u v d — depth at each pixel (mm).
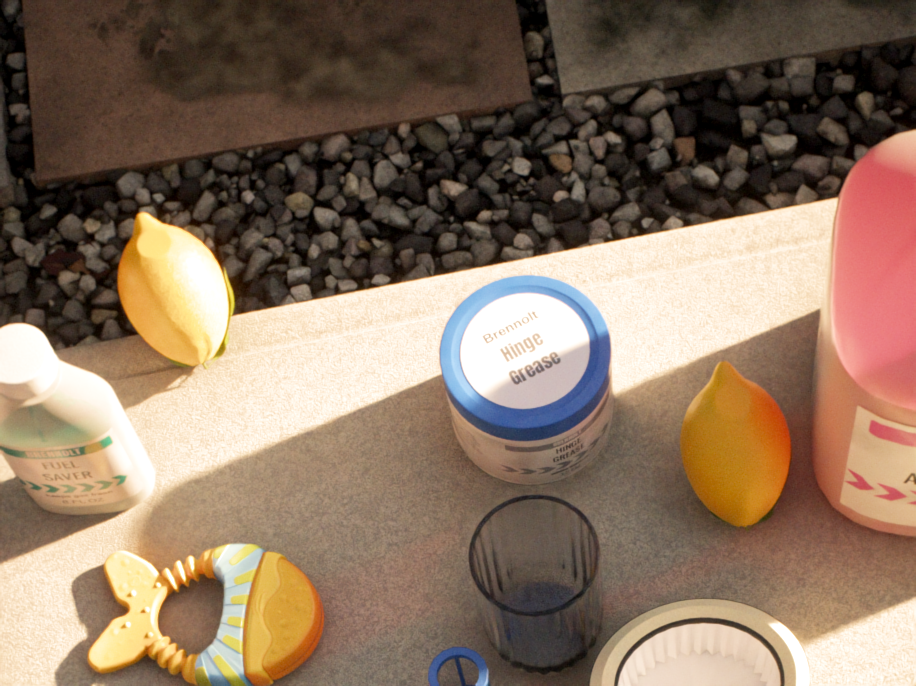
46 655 1187
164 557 1201
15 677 1184
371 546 1193
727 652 1143
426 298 1242
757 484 1138
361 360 1232
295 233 2139
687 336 1221
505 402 1132
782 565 1171
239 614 1161
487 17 2182
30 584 1202
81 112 2182
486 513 1195
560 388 1133
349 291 2101
